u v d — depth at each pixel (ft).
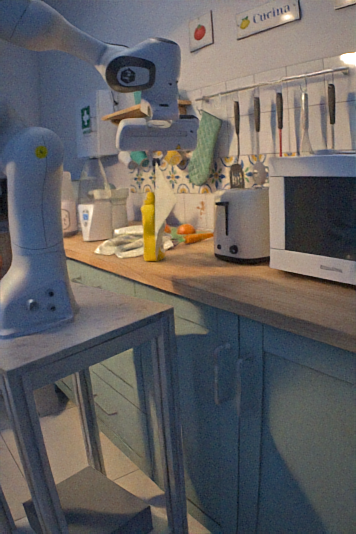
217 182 5.414
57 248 2.644
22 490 4.397
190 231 5.136
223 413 2.951
